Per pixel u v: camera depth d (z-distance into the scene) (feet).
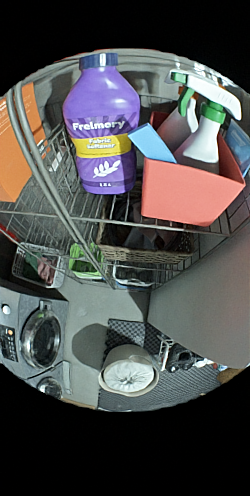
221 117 0.387
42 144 0.555
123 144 0.656
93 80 0.348
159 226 0.873
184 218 0.821
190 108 0.559
